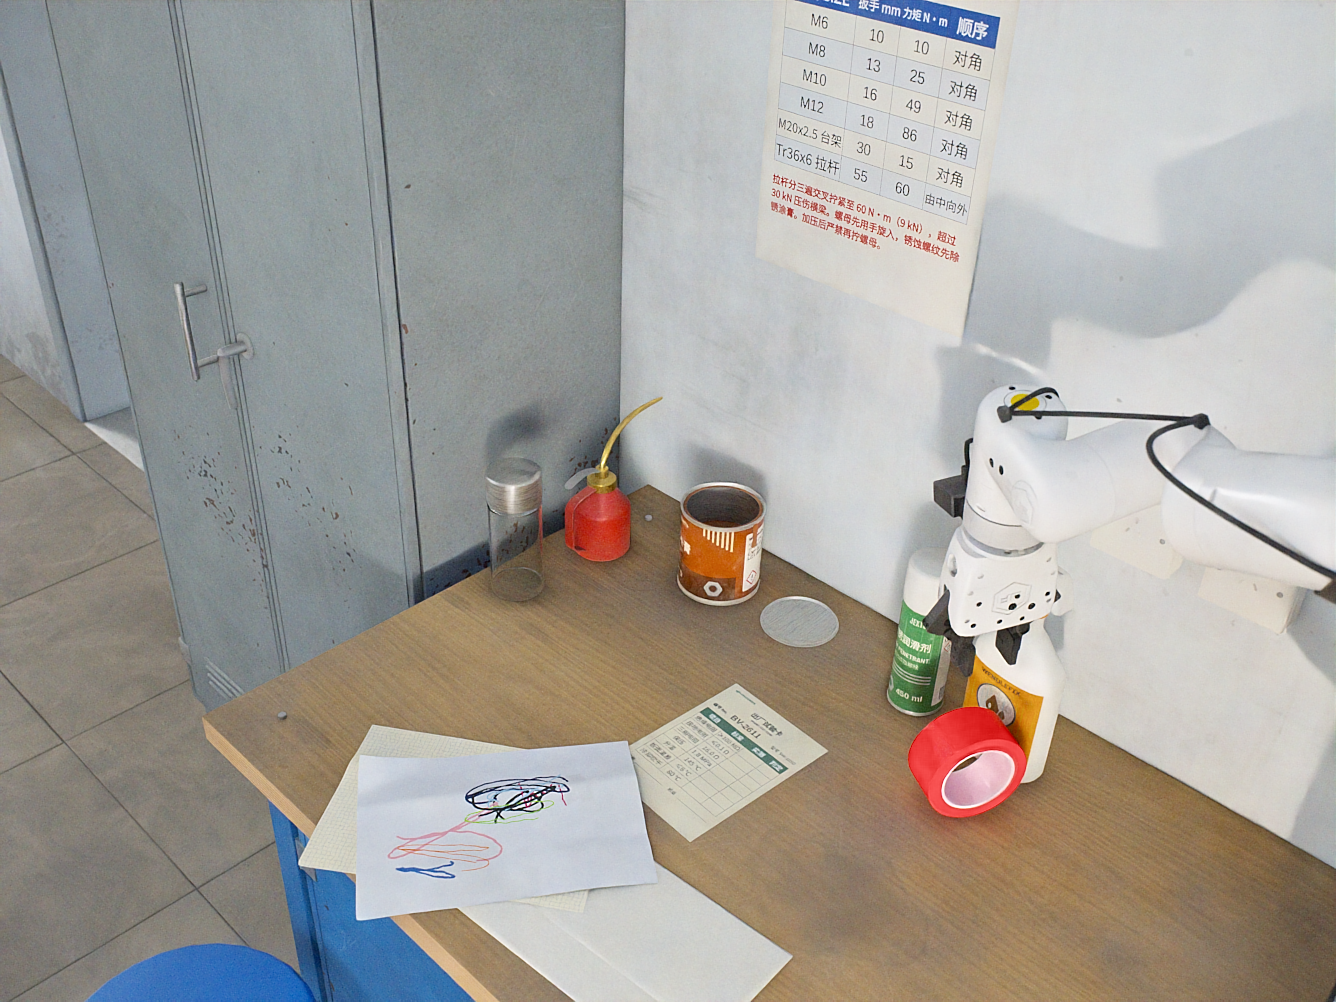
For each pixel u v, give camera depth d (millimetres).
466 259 1620
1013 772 1414
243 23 1549
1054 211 1333
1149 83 1216
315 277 1657
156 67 1743
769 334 1678
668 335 1814
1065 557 1486
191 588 2414
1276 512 850
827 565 1765
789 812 1436
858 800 1453
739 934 1300
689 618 1708
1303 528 829
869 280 1530
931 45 1357
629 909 1321
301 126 1545
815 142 1509
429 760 1482
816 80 1475
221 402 2005
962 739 1382
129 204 1967
